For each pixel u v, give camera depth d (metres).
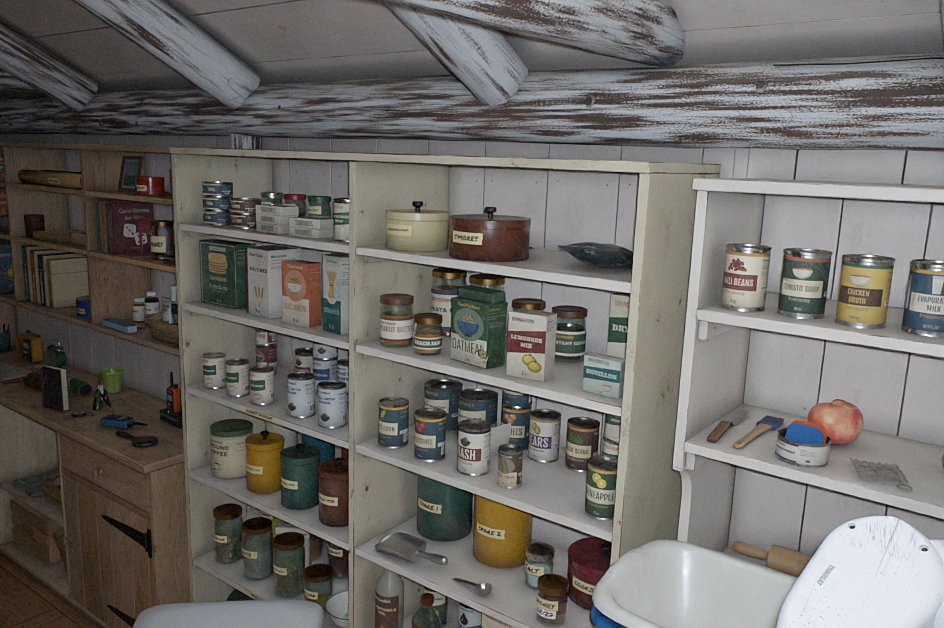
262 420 2.667
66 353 3.629
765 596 1.356
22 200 3.268
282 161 2.516
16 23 2.690
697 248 1.377
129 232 2.846
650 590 1.405
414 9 1.543
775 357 1.631
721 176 1.662
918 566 0.699
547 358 1.642
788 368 1.618
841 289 1.291
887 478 1.298
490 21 1.179
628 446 1.489
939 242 1.423
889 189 1.176
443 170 2.083
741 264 1.371
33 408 2.999
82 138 3.266
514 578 1.896
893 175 1.466
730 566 1.391
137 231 2.870
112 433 2.766
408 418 1.967
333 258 1.983
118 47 2.608
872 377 1.523
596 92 1.671
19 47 2.735
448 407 2.069
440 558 1.911
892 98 1.333
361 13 1.897
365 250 1.850
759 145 1.531
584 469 1.836
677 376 1.636
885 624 0.683
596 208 1.854
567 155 1.881
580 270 1.583
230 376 2.305
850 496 1.579
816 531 1.630
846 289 1.278
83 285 3.260
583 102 1.689
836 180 1.527
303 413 2.148
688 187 1.534
